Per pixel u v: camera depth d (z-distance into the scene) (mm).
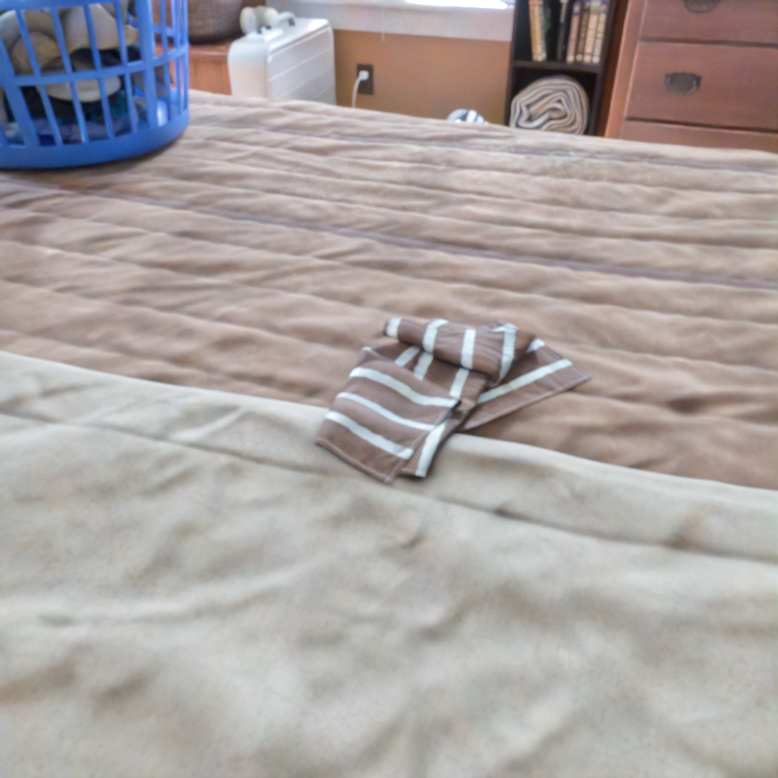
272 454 630
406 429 643
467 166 1201
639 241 983
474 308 850
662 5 2000
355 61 2886
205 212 1080
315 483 603
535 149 1245
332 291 885
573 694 448
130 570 532
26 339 802
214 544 552
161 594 517
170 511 578
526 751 422
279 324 823
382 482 598
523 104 2524
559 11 2498
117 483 601
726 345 771
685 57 2049
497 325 816
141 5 1136
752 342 770
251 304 860
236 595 515
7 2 1035
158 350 783
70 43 1108
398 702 449
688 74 2069
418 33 2729
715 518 553
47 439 638
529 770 414
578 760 417
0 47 1071
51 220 1050
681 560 528
